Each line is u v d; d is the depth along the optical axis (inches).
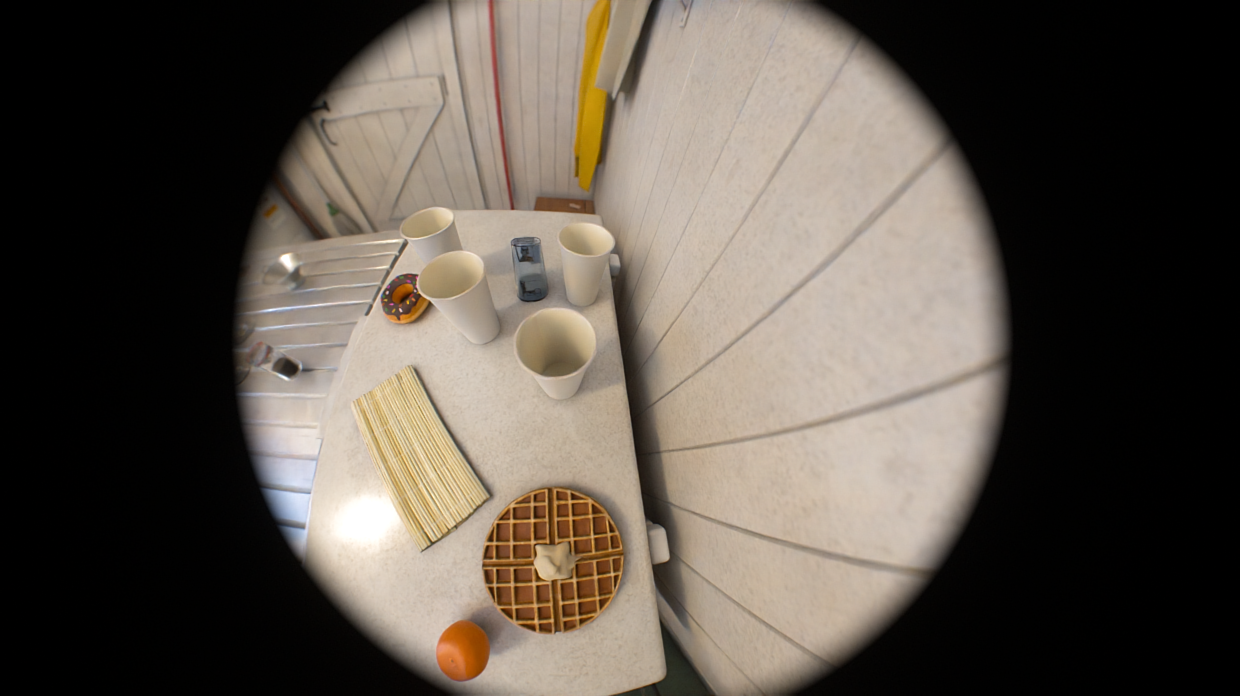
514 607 7.09
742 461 7.56
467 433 11.01
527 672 5.98
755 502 6.72
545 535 9.13
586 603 7.89
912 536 2.46
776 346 6.32
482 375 12.77
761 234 6.62
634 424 21.57
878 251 3.46
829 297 4.65
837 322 4.49
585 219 22.70
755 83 5.58
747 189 6.94
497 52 25.35
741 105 6.43
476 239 18.33
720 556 8.13
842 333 4.37
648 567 9.53
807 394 5.27
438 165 39.93
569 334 11.47
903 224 2.92
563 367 13.78
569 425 12.47
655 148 14.63
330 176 31.89
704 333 10.18
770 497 6.14
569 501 9.97
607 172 34.70
